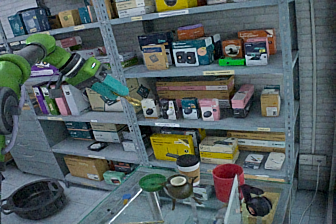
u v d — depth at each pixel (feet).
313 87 5.495
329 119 5.681
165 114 5.729
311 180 6.516
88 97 6.856
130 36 6.718
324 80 5.371
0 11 8.139
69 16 5.591
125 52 6.137
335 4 4.664
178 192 2.495
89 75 2.134
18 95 1.320
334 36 4.924
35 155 8.489
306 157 6.194
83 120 6.600
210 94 5.841
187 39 5.199
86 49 6.459
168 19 6.125
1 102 1.121
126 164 7.623
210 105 5.223
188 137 5.868
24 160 8.944
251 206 2.275
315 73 5.354
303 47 5.254
